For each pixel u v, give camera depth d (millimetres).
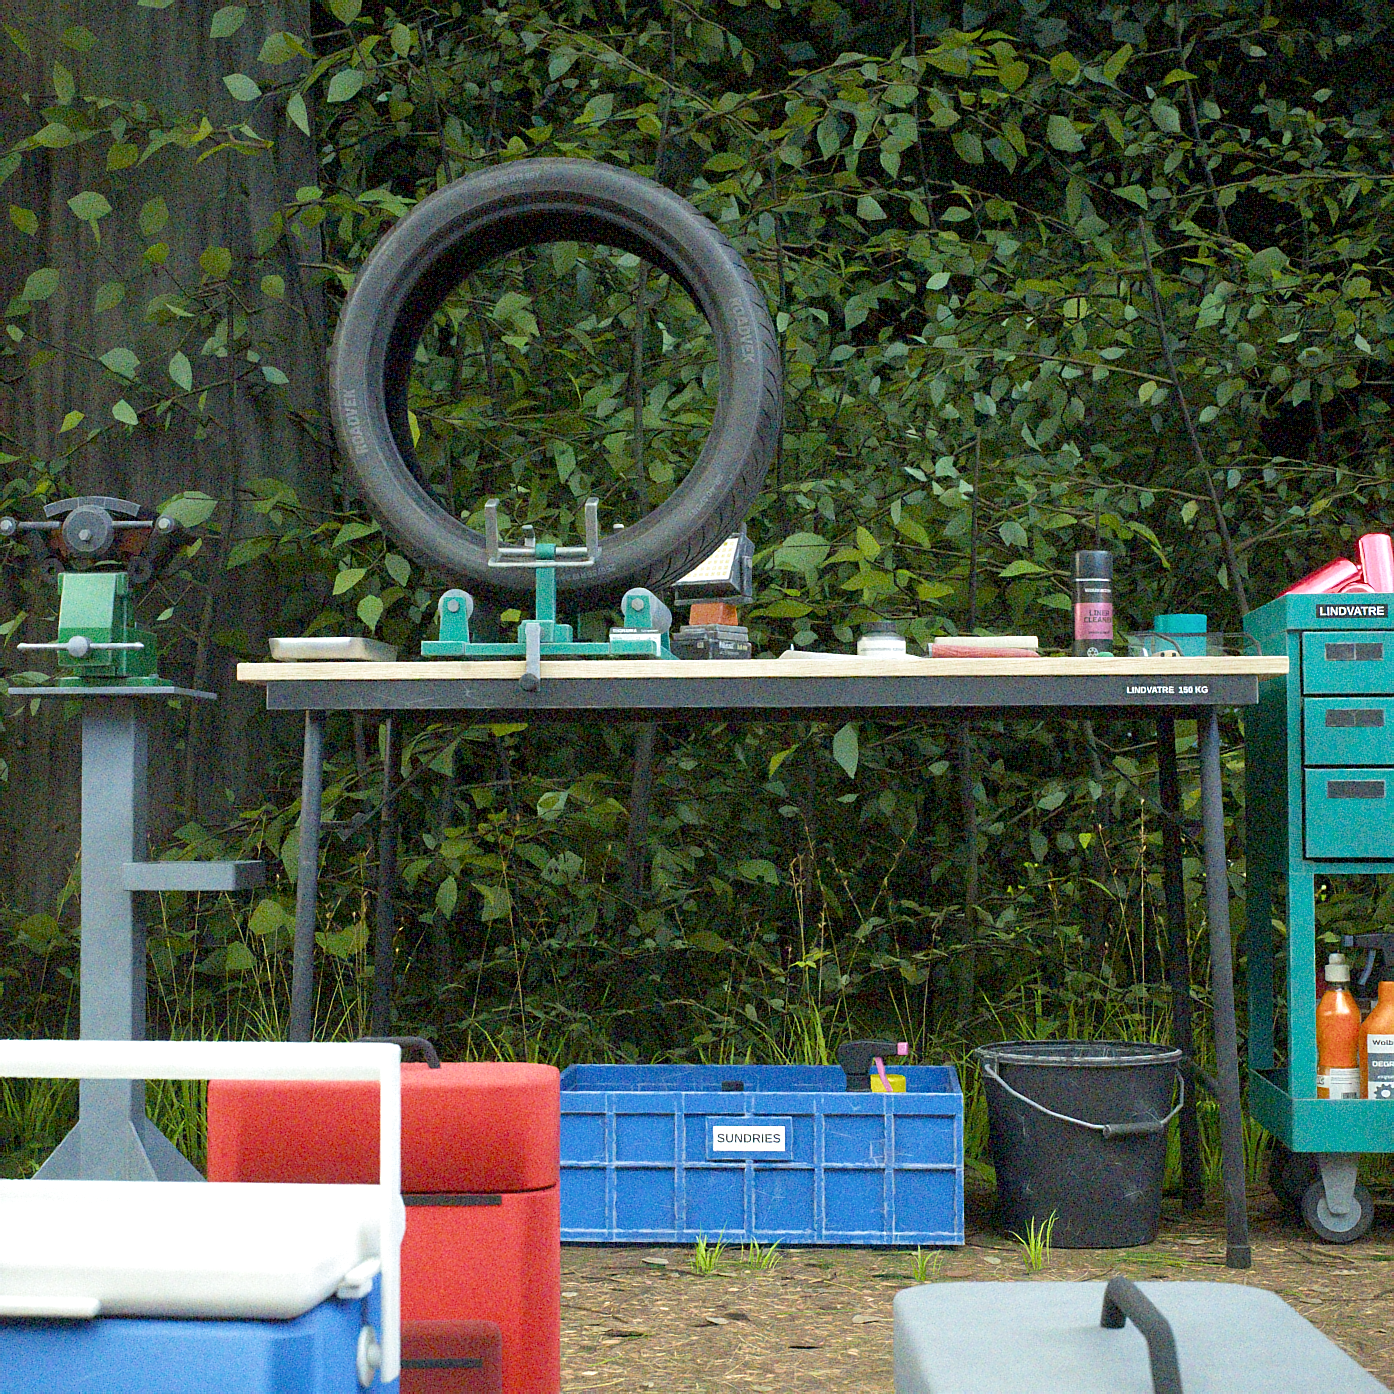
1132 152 5166
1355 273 8957
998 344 5282
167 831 4938
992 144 7146
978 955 5202
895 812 5420
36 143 4808
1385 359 4996
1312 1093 3724
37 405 5021
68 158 4972
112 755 3987
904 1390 1831
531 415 5195
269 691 3635
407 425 4005
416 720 4290
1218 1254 3670
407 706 3620
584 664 3600
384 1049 1723
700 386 8629
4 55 5067
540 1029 4715
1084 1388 1616
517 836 5269
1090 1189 3717
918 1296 1919
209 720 4955
